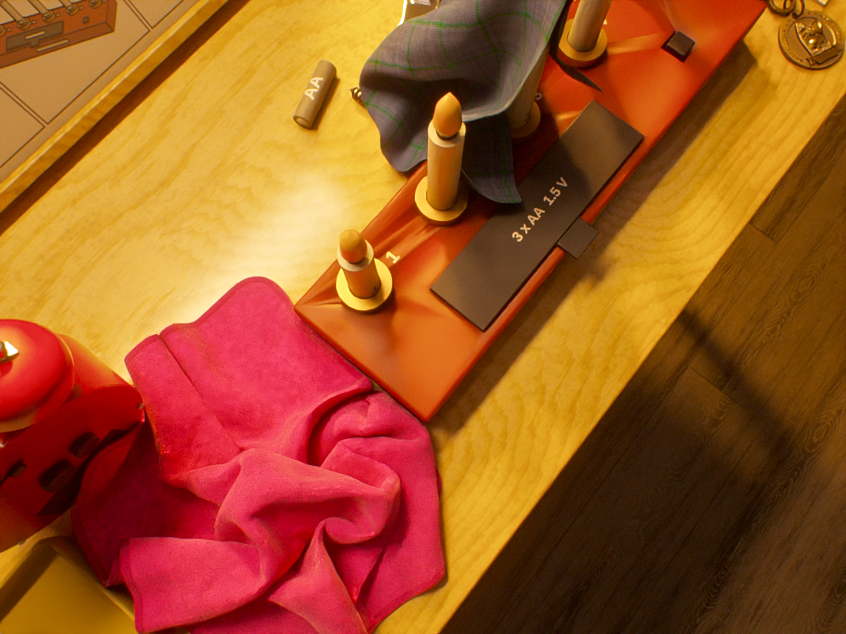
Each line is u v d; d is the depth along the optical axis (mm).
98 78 430
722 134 445
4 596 362
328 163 438
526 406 398
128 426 360
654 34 423
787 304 1309
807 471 1227
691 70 416
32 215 427
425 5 461
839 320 1301
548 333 409
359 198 431
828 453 1236
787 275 1324
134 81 436
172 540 350
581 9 381
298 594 332
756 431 1245
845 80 456
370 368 367
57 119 424
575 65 414
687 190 434
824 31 462
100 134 442
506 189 388
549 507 1208
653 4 428
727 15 427
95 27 417
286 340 403
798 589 1176
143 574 342
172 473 369
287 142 441
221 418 384
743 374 1273
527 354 406
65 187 432
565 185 392
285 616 364
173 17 446
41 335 276
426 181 387
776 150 442
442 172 334
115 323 409
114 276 417
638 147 402
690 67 417
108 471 355
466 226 389
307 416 363
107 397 318
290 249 422
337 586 334
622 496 1214
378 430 369
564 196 390
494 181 392
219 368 392
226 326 407
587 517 1204
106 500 376
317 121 445
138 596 345
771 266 1329
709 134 445
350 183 434
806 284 1320
